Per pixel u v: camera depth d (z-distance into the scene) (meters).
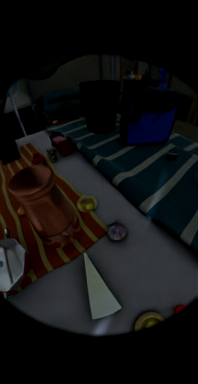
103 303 0.253
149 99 2.959
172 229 0.366
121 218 0.429
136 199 0.455
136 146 0.731
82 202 0.452
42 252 0.360
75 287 0.301
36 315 0.252
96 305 0.250
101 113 0.751
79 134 0.870
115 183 0.516
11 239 0.323
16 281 0.256
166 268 0.319
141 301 0.273
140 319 0.235
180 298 0.266
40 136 0.903
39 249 0.366
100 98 0.679
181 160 0.630
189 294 0.268
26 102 1.802
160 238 0.376
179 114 2.537
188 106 2.277
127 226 0.409
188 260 0.326
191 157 0.646
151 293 0.283
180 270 0.312
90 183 0.547
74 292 0.293
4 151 0.650
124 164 0.617
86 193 0.510
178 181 0.528
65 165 0.642
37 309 0.263
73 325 0.242
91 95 0.673
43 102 1.681
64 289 0.298
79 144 0.665
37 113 2.009
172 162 0.619
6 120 1.800
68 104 1.755
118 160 0.641
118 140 0.787
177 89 2.250
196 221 0.399
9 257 0.291
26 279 0.302
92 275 0.293
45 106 1.677
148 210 0.425
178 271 0.311
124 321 0.246
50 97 1.563
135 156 0.662
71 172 0.602
